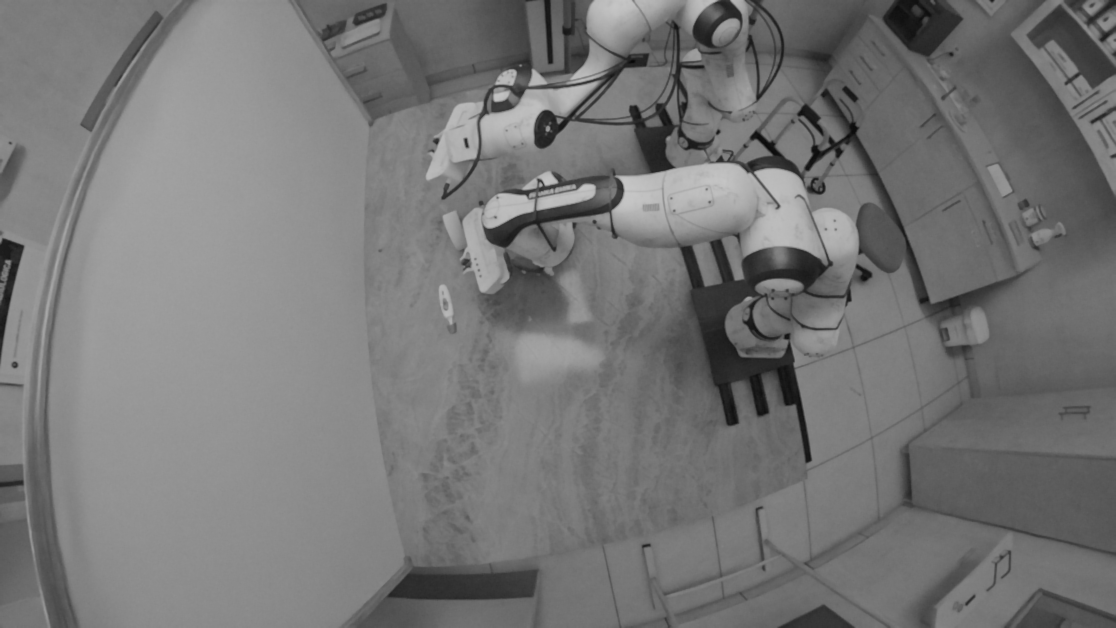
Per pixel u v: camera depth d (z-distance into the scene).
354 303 0.976
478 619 1.098
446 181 0.650
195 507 0.313
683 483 0.903
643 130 1.114
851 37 1.870
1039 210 0.803
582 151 1.140
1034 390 0.999
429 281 1.054
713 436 0.929
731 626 1.202
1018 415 0.909
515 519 0.897
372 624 1.014
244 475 0.436
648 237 0.459
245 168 0.540
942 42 1.097
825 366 1.697
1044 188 0.780
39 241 0.265
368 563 0.694
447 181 0.650
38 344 0.128
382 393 0.983
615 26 0.459
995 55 0.775
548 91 0.578
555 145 1.149
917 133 1.384
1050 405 0.745
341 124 0.981
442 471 0.931
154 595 0.185
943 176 1.296
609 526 0.885
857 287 1.790
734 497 0.886
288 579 0.436
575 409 0.960
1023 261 0.895
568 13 1.265
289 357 0.642
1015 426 0.858
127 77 0.210
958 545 0.841
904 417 1.593
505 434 0.951
